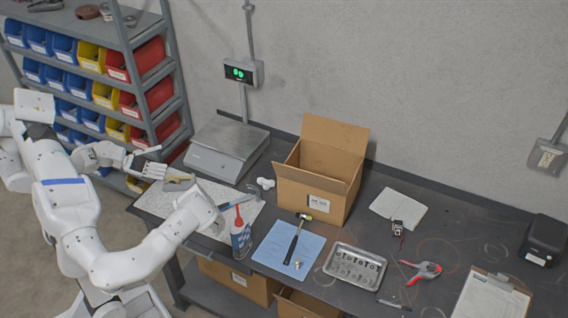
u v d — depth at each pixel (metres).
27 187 1.635
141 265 1.117
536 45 1.421
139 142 2.385
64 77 2.370
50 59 2.256
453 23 1.501
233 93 2.239
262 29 1.897
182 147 2.643
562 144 1.580
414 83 1.716
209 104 2.384
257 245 1.786
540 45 1.415
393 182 2.028
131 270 1.107
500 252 1.748
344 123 1.843
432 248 1.766
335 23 1.713
